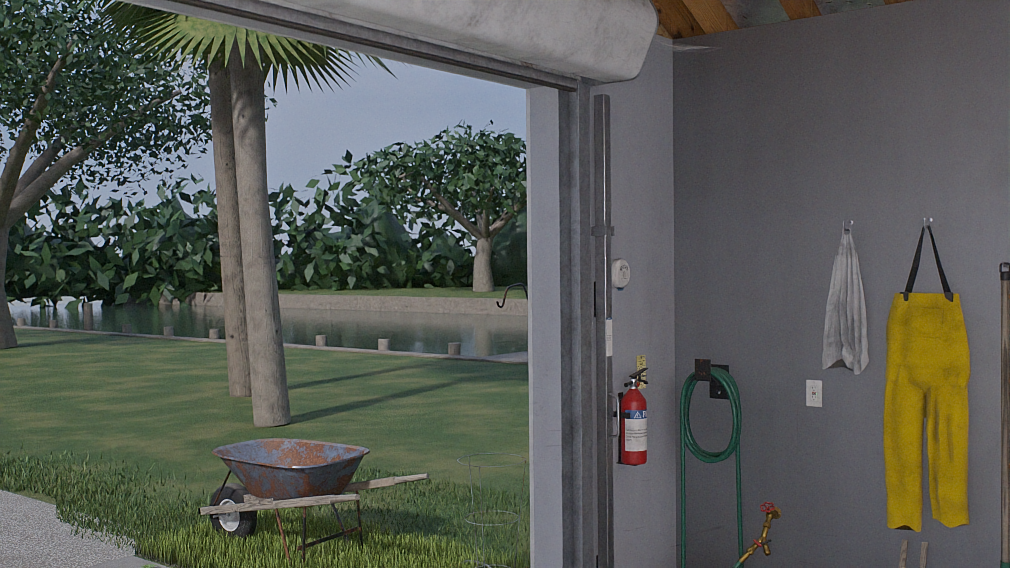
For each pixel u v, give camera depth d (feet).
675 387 15.415
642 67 12.504
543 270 13.079
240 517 19.684
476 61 11.052
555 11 10.787
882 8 13.353
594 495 13.599
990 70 12.549
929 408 12.758
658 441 15.007
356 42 9.708
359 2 8.810
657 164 14.951
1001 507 12.380
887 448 13.138
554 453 13.034
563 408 12.975
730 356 14.832
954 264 12.863
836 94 13.763
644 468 14.676
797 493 14.237
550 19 10.783
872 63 13.451
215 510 19.679
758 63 14.458
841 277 13.538
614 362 13.998
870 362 13.556
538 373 13.167
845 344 13.483
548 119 12.975
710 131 14.953
